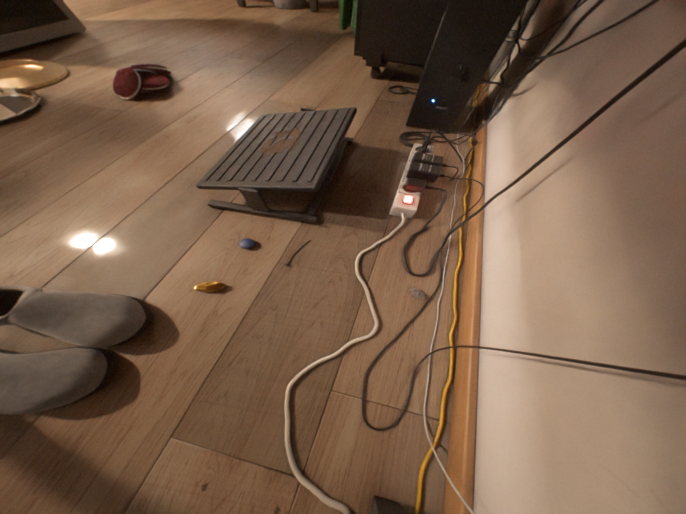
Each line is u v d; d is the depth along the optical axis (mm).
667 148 185
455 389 315
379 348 347
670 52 183
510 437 223
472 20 439
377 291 397
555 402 195
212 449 276
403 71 914
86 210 466
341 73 880
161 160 559
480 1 413
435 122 656
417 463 277
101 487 255
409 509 256
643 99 220
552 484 175
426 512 255
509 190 398
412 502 259
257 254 427
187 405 299
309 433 288
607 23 312
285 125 514
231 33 1067
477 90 834
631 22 271
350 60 953
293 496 258
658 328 150
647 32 244
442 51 496
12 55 842
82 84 746
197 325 354
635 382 151
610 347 172
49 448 271
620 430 150
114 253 415
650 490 129
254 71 857
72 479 258
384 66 925
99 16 1118
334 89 803
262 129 522
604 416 160
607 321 180
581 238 229
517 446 213
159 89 715
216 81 798
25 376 265
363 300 387
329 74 870
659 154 189
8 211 457
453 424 292
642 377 149
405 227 478
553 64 413
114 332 304
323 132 464
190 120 659
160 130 627
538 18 571
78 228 441
